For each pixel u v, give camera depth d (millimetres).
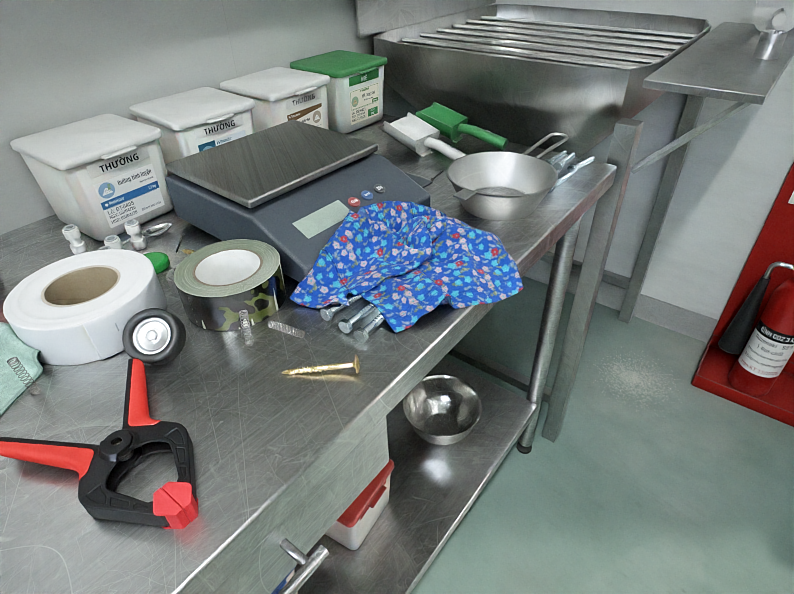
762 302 1582
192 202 729
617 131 922
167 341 535
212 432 473
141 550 385
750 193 1469
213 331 589
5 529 402
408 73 1161
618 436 1469
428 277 643
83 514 410
